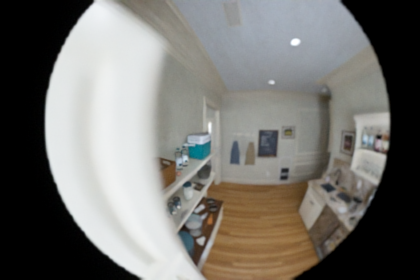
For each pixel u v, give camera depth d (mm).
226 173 3038
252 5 399
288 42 720
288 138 2515
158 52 125
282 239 697
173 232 129
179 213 618
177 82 1008
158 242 68
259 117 2773
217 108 2652
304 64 1014
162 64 750
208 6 443
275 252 489
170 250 78
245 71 1606
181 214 610
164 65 777
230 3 408
